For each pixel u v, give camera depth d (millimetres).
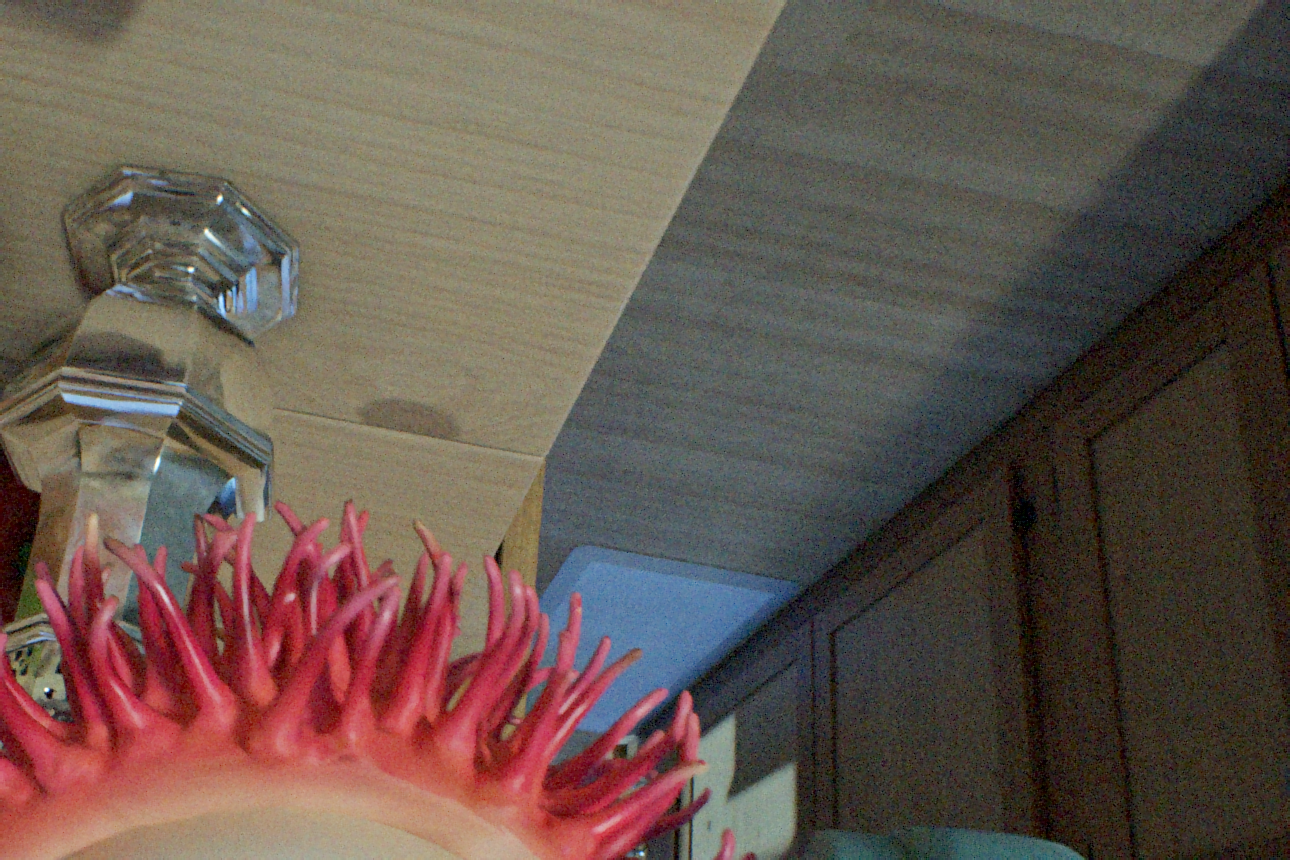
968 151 1242
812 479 1861
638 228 251
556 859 50
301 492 376
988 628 1594
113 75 230
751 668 2353
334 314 291
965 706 1618
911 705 1754
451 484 360
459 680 67
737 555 2122
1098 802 1323
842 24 1124
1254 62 1108
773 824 2154
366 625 56
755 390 1667
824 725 2004
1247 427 1198
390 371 310
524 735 52
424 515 381
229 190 254
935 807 1650
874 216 1341
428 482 361
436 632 54
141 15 217
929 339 1523
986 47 1128
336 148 241
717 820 2416
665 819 57
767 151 1274
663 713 2904
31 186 262
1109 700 1332
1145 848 1251
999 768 1521
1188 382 1299
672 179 238
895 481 1838
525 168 240
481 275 271
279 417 337
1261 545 1157
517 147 235
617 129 228
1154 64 1123
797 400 1676
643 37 208
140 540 234
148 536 236
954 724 1637
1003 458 1651
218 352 243
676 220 1384
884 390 1631
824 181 1303
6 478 336
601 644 63
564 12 206
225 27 217
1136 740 1290
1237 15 1067
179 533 243
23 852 50
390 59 219
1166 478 1309
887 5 1100
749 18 202
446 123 231
